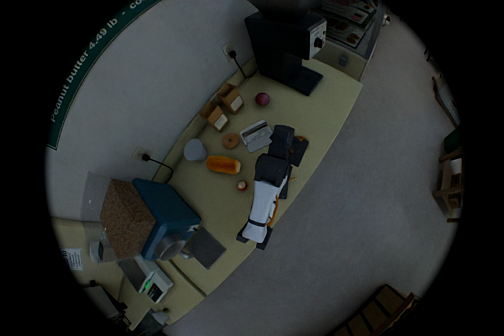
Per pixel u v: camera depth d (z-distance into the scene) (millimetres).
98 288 413
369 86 1602
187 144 852
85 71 171
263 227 416
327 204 1472
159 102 557
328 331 1039
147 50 344
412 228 1120
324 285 1275
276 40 521
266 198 392
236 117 843
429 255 863
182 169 850
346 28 850
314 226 1455
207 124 874
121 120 439
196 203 790
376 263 1177
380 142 1450
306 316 1201
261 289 1407
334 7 613
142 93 457
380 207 1319
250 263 1501
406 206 1216
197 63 576
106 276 570
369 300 1030
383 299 794
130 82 378
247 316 1337
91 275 402
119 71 307
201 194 794
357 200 1405
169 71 494
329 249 1366
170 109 633
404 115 1406
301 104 782
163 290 632
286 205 698
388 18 1473
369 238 1280
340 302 1158
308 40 431
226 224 736
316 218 1468
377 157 1432
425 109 1292
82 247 349
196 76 627
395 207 1263
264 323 1271
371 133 1496
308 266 1372
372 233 1283
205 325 1373
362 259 1243
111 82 305
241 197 748
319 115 749
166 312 624
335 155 1550
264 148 773
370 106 1553
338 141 1571
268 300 1356
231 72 787
